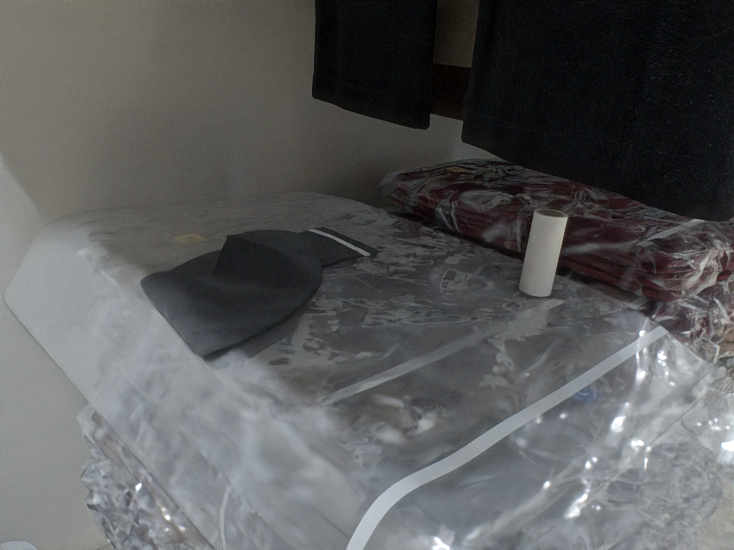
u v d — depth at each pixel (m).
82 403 0.657
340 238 0.503
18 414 0.613
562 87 0.337
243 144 0.686
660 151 0.292
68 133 0.558
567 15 0.328
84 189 0.584
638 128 0.302
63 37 0.530
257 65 0.665
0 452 0.614
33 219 0.562
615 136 0.316
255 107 0.681
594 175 0.331
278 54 0.678
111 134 0.585
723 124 0.268
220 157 0.672
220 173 0.678
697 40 0.270
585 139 0.333
